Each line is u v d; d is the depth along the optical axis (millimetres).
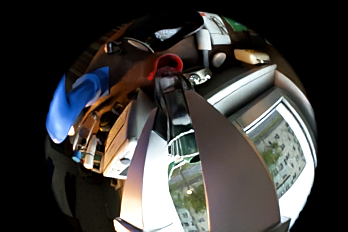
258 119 255
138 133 140
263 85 215
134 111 169
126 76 204
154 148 56
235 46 142
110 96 233
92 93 123
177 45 158
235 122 305
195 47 173
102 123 268
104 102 237
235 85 215
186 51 188
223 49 175
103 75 133
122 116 183
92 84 107
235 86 218
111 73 160
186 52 192
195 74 196
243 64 229
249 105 297
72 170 565
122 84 222
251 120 265
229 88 223
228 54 197
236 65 254
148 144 51
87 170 490
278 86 172
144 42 70
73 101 54
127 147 123
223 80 278
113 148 149
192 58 219
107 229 532
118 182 465
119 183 463
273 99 199
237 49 140
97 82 120
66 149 449
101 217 623
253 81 199
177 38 84
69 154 542
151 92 305
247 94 260
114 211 521
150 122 65
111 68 143
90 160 239
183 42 148
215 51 190
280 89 157
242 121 288
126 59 146
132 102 194
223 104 283
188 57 213
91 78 93
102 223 547
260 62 123
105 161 170
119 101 273
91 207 582
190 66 251
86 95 96
